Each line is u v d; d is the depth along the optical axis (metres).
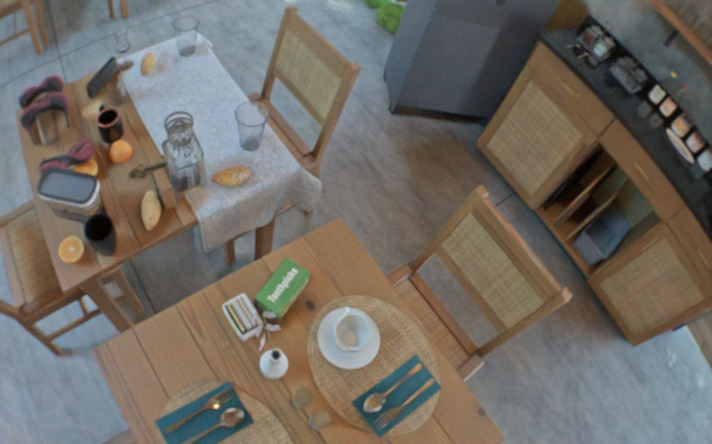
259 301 0.986
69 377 1.458
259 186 1.202
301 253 1.135
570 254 2.192
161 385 0.896
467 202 1.245
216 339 0.979
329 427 0.934
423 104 2.404
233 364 0.960
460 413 1.007
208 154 1.220
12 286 1.160
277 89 2.437
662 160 1.517
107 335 1.589
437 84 2.270
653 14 1.591
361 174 2.255
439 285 2.035
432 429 0.975
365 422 0.951
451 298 2.014
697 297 1.550
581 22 1.976
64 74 2.200
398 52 2.346
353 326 1.037
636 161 1.599
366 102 2.527
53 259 0.966
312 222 2.059
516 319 1.256
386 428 0.945
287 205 1.841
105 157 1.146
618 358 2.035
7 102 2.015
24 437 1.267
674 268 1.628
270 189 1.229
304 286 1.075
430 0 1.872
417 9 2.043
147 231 1.070
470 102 2.402
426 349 1.069
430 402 1.002
